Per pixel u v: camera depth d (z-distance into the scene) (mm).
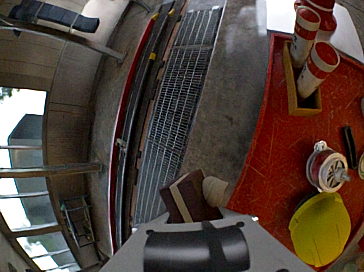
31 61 1122
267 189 350
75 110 2472
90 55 2299
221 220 85
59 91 1981
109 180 2003
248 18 991
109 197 2047
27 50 917
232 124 1130
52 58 1542
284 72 323
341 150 217
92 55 2342
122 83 2063
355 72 155
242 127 1083
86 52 2180
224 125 1168
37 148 1758
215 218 141
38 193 1792
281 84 332
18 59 804
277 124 343
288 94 312
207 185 136
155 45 1537
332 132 239
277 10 293
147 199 1702
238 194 399
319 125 267
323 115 258
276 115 345
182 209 129
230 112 1140
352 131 179
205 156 1257
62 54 1708
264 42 939
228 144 1145
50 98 1835
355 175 169
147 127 1680
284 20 288
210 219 125
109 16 2155
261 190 360
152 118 1677
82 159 2914
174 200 132
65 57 1802
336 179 152
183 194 129
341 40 161
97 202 2734
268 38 382
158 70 1594
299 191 292
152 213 1655
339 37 163
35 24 532
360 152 164
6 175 651
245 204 383
